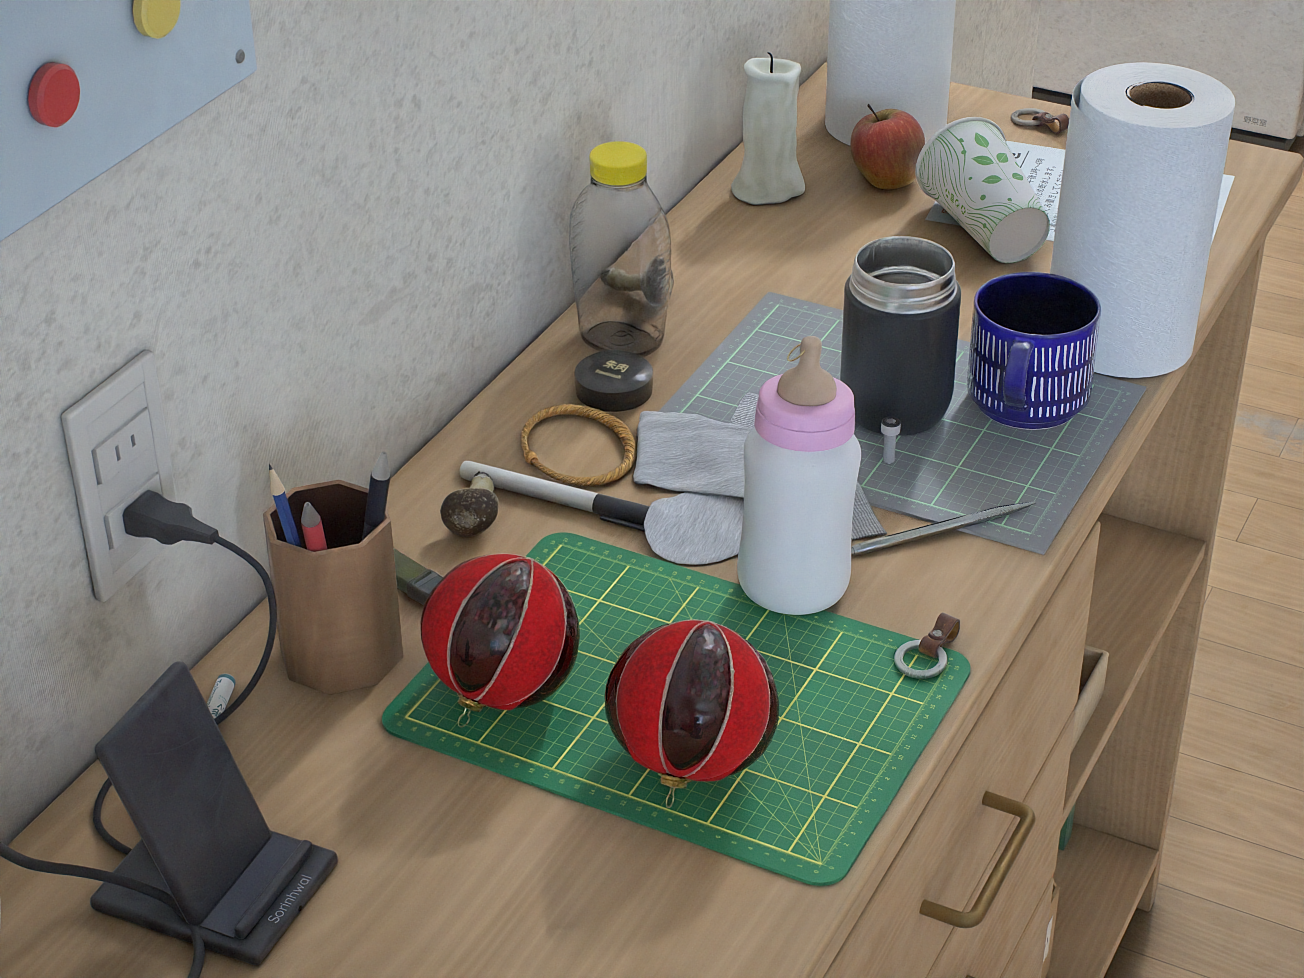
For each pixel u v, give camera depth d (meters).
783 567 1.408
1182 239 1.596
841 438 1.373
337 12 1.367
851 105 1.939
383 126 1.448
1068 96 4.010
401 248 1.508
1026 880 1.672
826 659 1.400
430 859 1.267
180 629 1.390
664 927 1.224
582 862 1.264
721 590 1.457
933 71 1.919
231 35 1.267
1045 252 1.810
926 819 1.342
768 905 1.236
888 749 1.333
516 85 1.591
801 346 1.365
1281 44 3.731
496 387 1.657
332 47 1.372
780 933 1.220
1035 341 1.550
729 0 1.881
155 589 1.354
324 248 1.423
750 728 1.262
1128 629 2.070
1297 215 3.720
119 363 1.264
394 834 1.283
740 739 1.261
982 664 1.399
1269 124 3.814
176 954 1.211
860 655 1.403
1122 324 1.632
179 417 1.330
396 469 1.581
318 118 1.379
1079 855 2.406
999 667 1.409
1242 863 2.525
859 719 1.355
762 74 1.818
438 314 1.577
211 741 1.229
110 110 1.189
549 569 1.476
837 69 1.935
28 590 1.244
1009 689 1.451
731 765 1.270
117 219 1.229
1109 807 2.412
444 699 1.373
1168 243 1.594
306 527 1.303
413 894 1.245
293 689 1.385
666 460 1.563
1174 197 1.573
